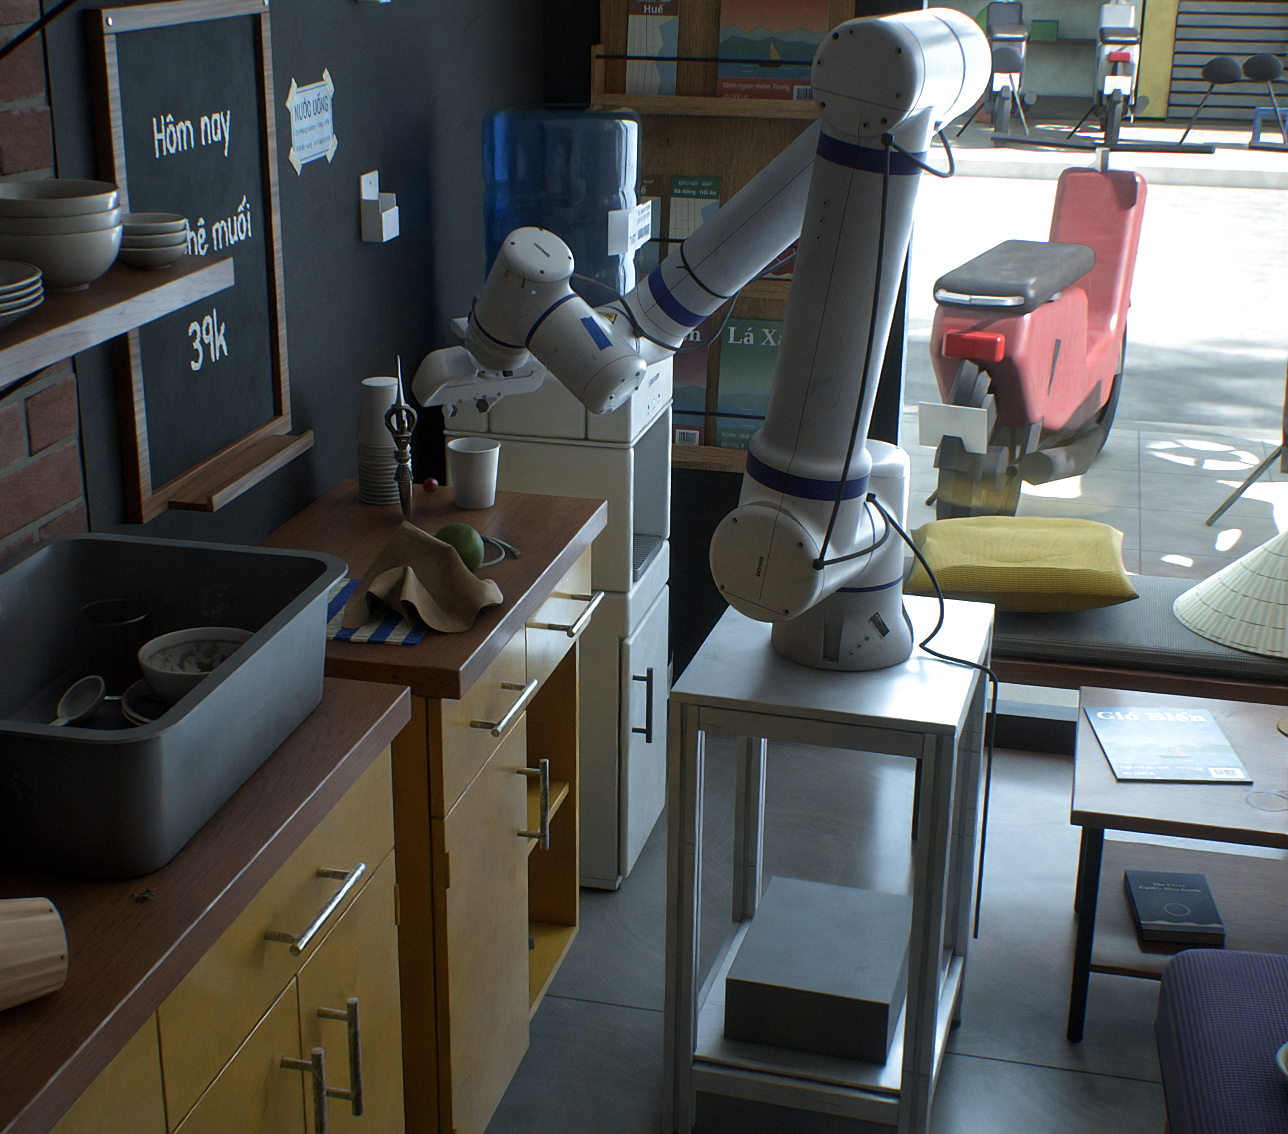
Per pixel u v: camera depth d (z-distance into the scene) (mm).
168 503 2384
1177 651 3440
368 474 2862
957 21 2295
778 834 3717
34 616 2040
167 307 1848
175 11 2286
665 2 3733
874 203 2244
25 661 2023
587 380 2532
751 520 2416
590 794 3427
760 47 3695
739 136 3790
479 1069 2595
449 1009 2437
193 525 2506
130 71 2215
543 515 2829
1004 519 3800
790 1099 2708
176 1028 1655
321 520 2799
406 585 2364
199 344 2448
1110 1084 2946
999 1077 2961
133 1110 1589
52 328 1651
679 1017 2721
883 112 2178
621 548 3254
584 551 2898
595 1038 3053
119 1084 1560
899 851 3655
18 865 1697
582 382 2537
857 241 2263
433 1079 2477
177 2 2289
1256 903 3184
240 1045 1798
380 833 2117
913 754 2481
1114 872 3281
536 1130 2826
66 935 1592
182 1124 1685
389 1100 2231
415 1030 2459
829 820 3774
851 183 2239
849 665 2610
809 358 2334
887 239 2269
